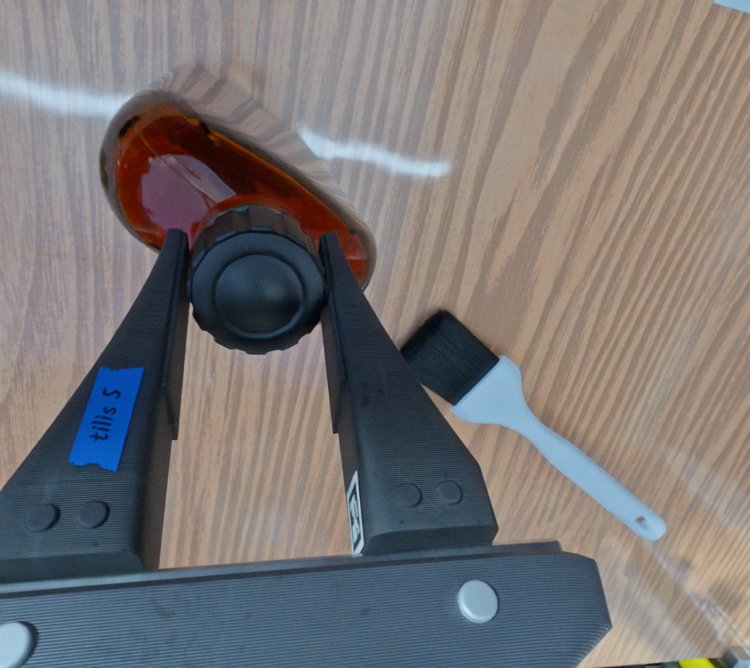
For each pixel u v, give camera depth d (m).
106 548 0.086
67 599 0.076
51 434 0.099
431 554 0.099
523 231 0.376
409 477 0.101
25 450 0.372
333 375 0.127
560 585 0.087
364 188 0.341
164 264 0.134
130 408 0.104
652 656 0.659
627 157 0.367
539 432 0.411
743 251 0.421
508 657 0.079
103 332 0.347
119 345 0.115
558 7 0.317
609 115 0.352
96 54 0.282
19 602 0.075
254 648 0.075
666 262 0.411
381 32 0.304
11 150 0.293
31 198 0.305
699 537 0.572
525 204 0.367
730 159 0.384
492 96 0.332
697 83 0.355
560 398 0.449
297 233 0.131
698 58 0.348
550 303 0.406
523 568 0.088
